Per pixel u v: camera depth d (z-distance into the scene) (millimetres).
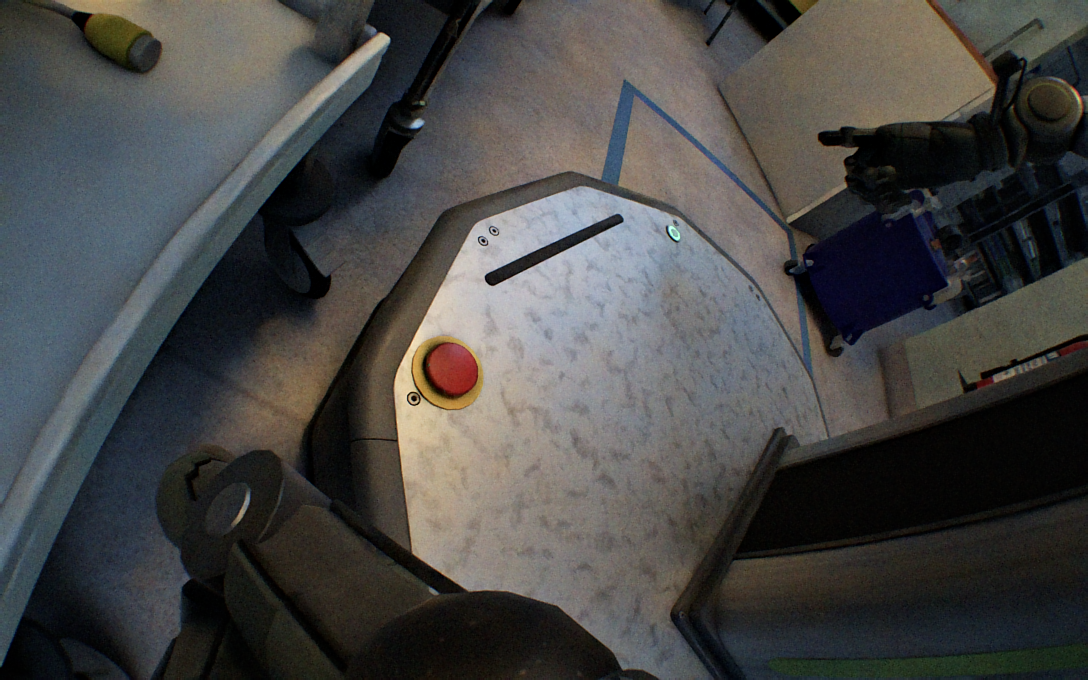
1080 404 202
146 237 185
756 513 384
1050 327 1027
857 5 1161
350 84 282
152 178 195
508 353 329
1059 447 195
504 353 327
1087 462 171
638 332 411
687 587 335
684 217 536
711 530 374
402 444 265
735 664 310
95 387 145
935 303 1014
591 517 316
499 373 319
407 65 761
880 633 218
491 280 342
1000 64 300
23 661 175
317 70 275
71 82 179
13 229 148
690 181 1155
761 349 523
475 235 352
